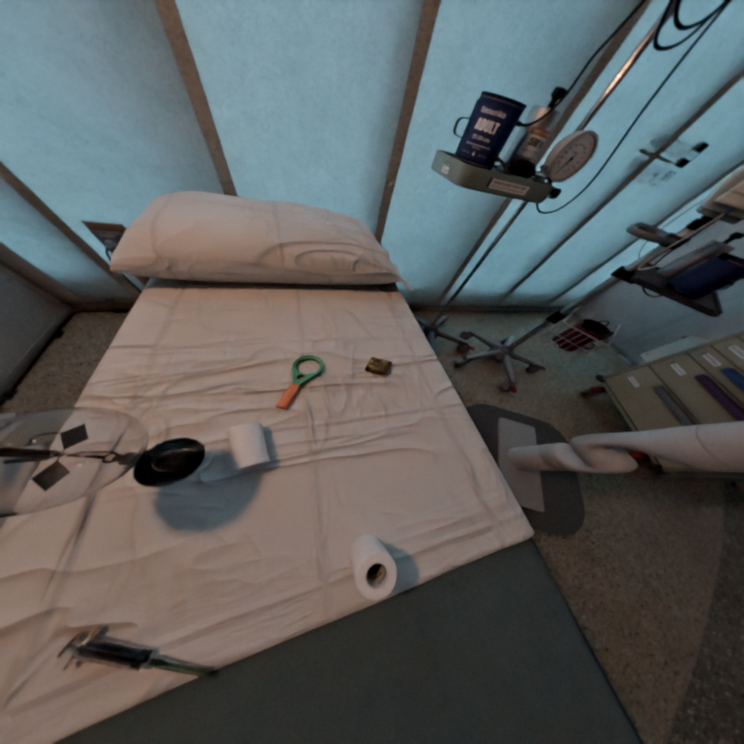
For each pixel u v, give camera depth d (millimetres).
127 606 227
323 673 227
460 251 1276
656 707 657
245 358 443
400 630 256
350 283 636
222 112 635
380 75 629
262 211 564
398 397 458
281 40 549
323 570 273
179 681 206
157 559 251
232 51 549
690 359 1038
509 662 257
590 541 913
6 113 568
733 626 825
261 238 500
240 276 532
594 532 938
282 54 567
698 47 703
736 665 756
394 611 264
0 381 825
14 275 901
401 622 260
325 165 793
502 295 1775
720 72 769
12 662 196
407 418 431
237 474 318
